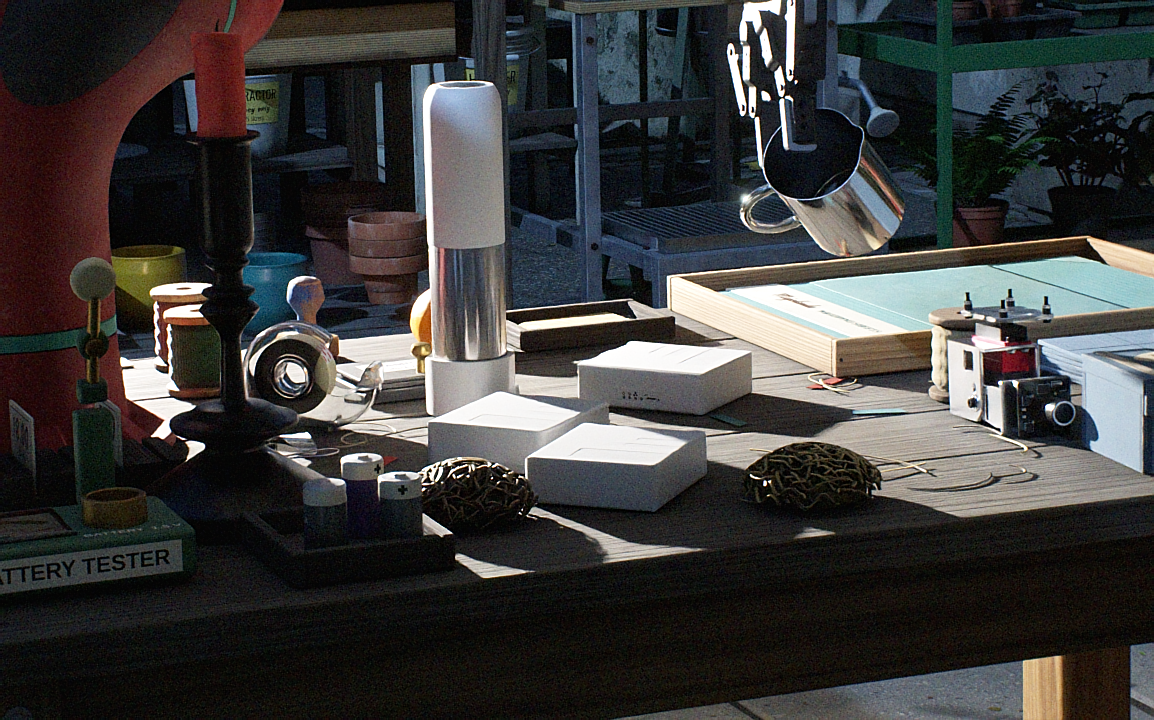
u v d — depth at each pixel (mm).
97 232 2157
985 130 6204
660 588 1899
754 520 1972
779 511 1992
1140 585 2088
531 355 2488
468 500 1962
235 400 1993
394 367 2365
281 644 1819
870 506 1999
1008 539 1978
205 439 1967
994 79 8789
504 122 5522
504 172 5537
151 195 8336
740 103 2284
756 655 1996
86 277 1868
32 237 2121
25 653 1766
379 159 8049
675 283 2633
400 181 6011
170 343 2370
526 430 2094
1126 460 2081
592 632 1953
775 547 1921
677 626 1973
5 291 2130
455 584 1852
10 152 2098
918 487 2043
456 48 5667
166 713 1864
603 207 8306
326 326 5670
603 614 1954
